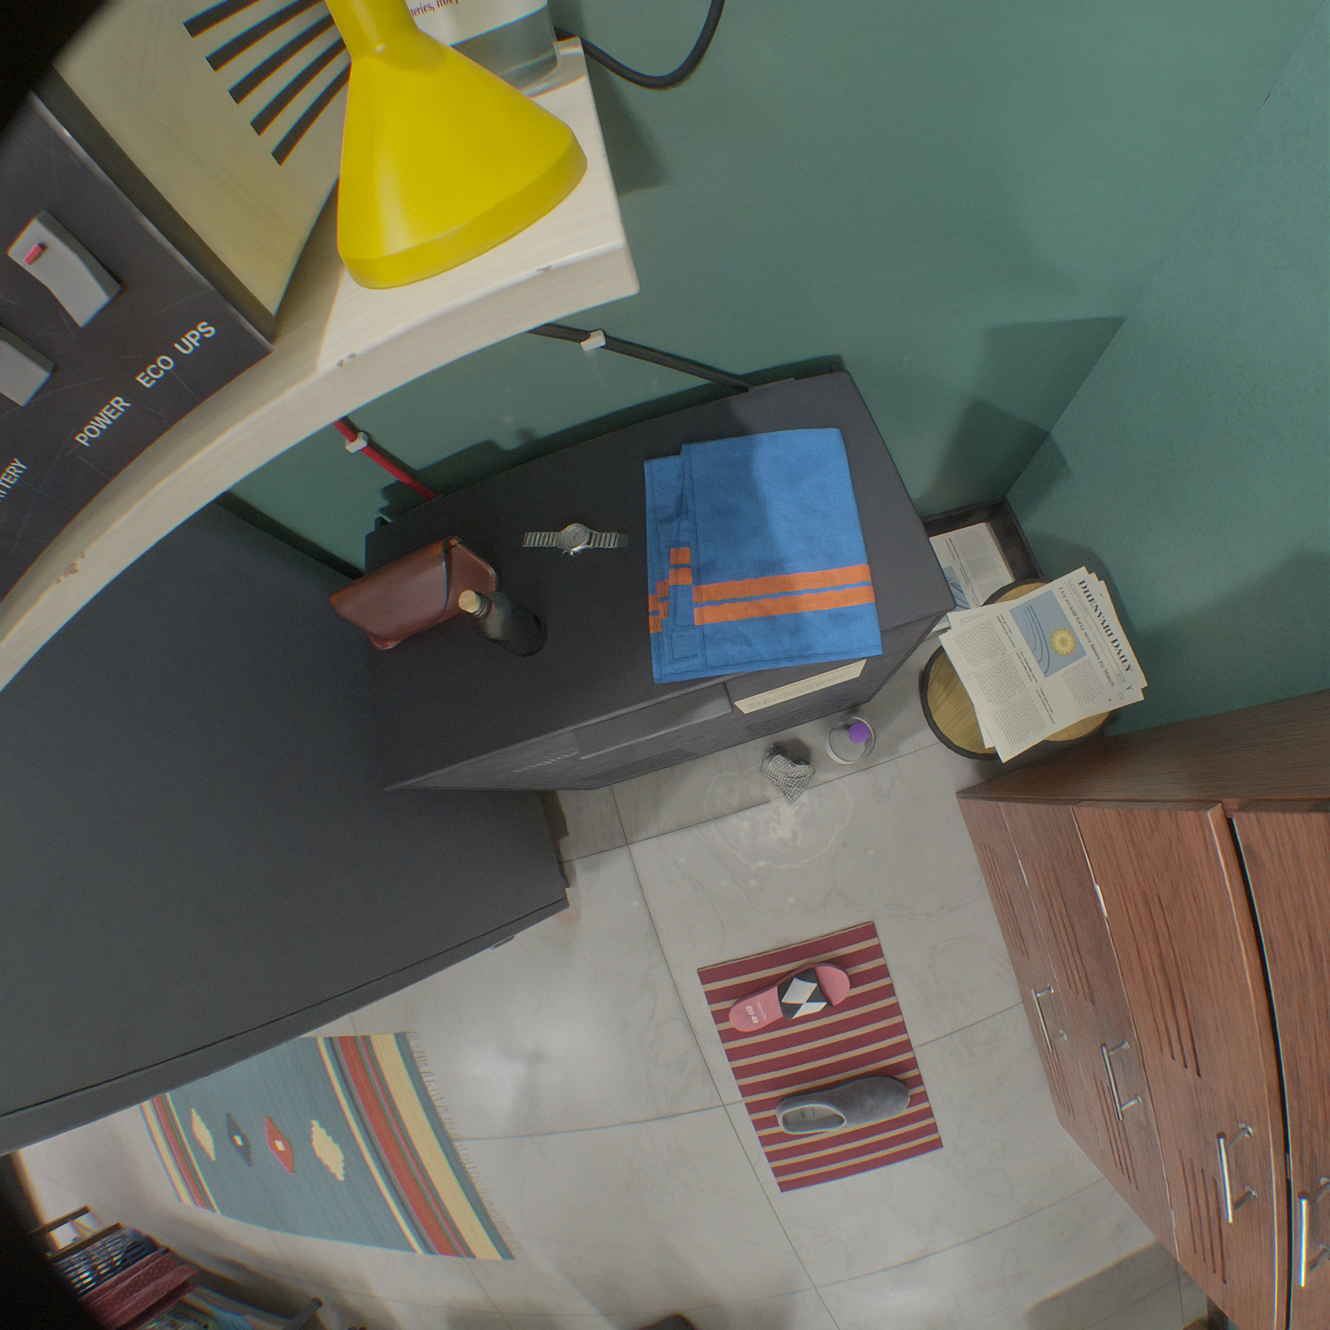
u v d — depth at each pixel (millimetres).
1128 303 542
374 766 497
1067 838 555
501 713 411
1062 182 353
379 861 453
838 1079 878
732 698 526
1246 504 510
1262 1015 280
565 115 121
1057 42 216
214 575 311
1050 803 586
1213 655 641
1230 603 584
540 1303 674
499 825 737
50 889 111
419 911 486
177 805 232
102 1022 112
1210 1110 335
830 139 287
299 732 392
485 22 92
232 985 224
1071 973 622
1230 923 306
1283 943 253
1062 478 865
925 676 1060
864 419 489
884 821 1010
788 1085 872
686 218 325
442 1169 759
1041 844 631
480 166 83
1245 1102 286
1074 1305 706
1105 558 825
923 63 234
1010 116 283
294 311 97
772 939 950
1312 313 328
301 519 425
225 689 308
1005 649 742
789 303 446
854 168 317
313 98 76
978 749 1010
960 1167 832
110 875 158
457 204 86
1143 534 714
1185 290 462
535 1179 782
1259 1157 261
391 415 378
